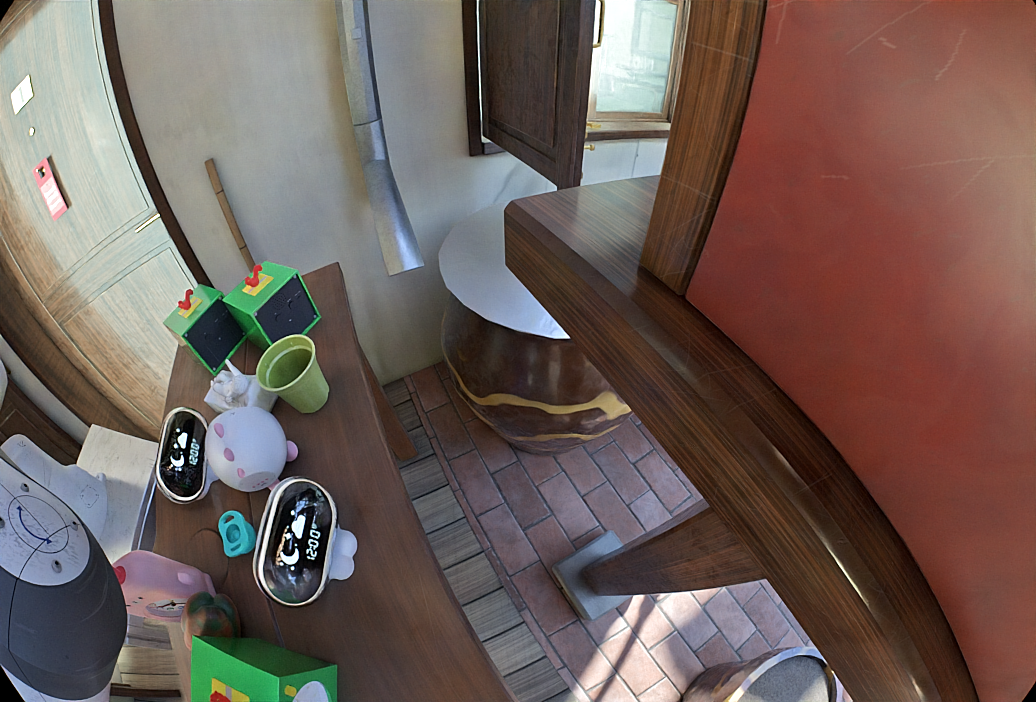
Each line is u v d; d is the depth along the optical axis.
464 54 0.691
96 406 0.636
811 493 0.059
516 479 1.157
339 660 0.221
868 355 0.051
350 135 0.712
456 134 0.861
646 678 0.674
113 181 0.421
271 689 0.124
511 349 0.720
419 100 0.738
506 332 0.711
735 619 0.764
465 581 0.911
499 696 0.214
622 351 0.110
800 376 0.071
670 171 0.085
